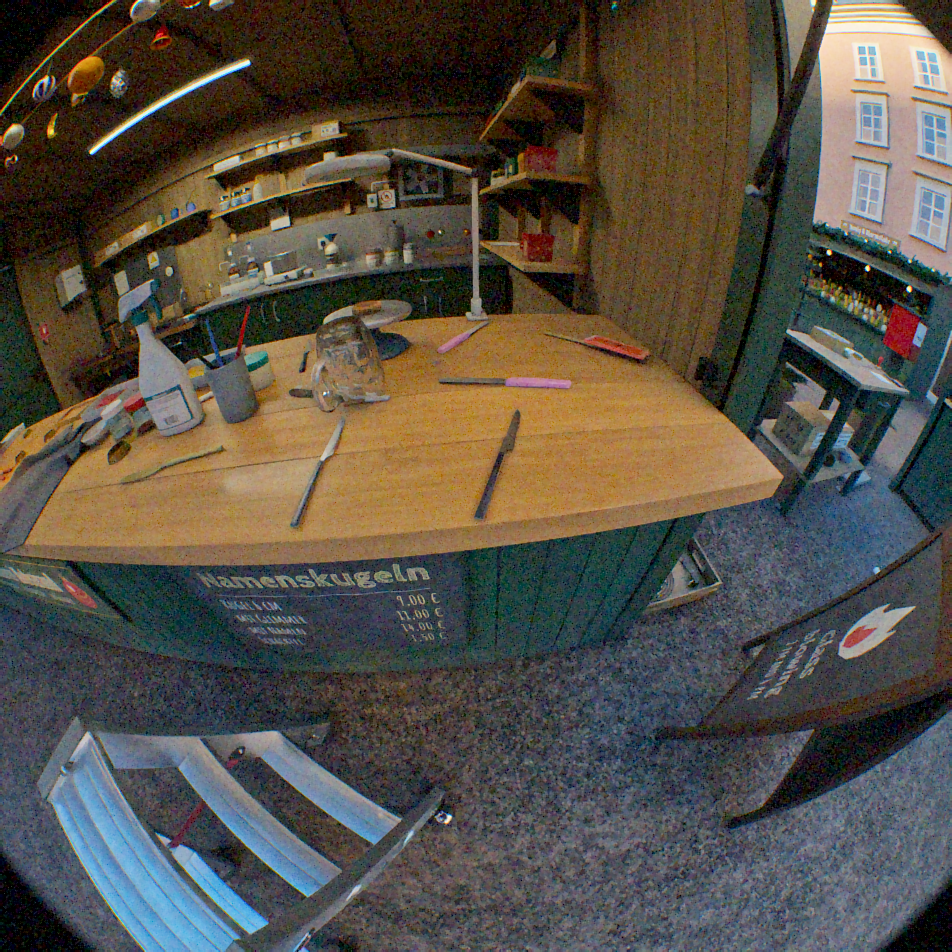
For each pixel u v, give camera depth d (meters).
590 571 0.747
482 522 0.339
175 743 0.331
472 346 0.684
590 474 0.391
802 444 1.401
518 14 0.774
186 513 0.335
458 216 2.211
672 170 0.515
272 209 1.874
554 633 0.960
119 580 0.567
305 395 0.538
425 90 1.529
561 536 0.370
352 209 2.067
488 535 0.350
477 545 0.358
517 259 1.083
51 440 0.496
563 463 0.406
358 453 0.421
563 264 1.028
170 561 0.313
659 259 0.666
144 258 1.705
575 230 0.987
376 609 0.685
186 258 1.903
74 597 0.574
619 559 0.737
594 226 0.929
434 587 0.653
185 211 1.643
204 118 1.101
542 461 0.408
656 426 0.471
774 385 1.479
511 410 0.494
